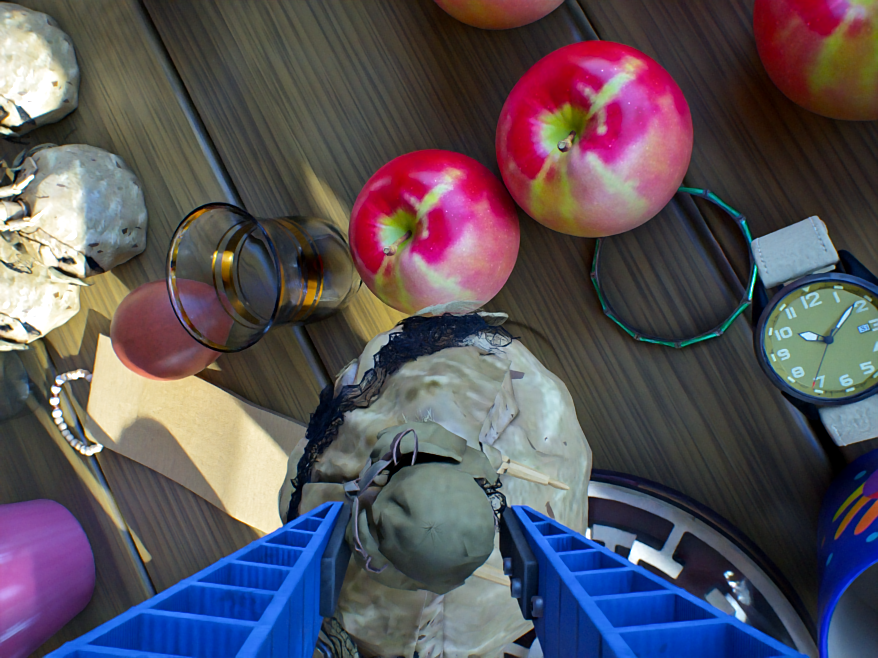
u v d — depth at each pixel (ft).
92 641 0.209
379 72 1.237
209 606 0.263
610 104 0.844
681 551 1.073
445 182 0.974
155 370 1.344
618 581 0.296
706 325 1.044
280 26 1.319
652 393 1.091
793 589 1.027
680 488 1.089
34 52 1.497
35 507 1.733
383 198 1.010
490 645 0.550
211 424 1.501
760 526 1.043
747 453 1.039
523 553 0.351
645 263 1.072
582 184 0.861
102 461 1.700
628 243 1.080
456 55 1.169
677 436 1.082
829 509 0.914
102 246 1.457
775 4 0.774
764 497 1.036
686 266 1.046
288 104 1.332
